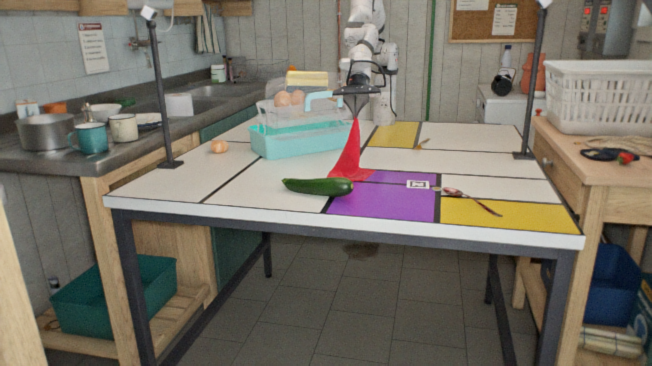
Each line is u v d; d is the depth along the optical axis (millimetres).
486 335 1923
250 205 1112
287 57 3279
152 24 1274
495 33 2911
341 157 1306
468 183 1229
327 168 1376
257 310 2120
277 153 1469
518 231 954
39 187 1819
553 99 1649
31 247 1799
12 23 1652
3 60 1626
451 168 1353
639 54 2048
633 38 2120
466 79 3055
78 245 2044
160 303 1845
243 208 1100
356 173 1279
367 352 1839
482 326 1979
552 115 1679
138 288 1303
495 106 2427
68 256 1990
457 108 3132
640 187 1147
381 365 1768
